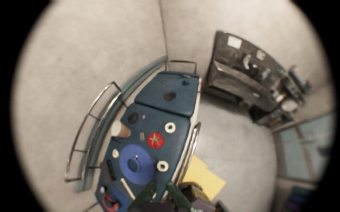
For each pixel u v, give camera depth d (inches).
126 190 4.62
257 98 17.01
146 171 8.51
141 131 13.98
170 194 1.99
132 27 7.73
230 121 41.41
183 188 8.38
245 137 30.12
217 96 56.91
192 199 3.88
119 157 9.69
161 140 10.55
